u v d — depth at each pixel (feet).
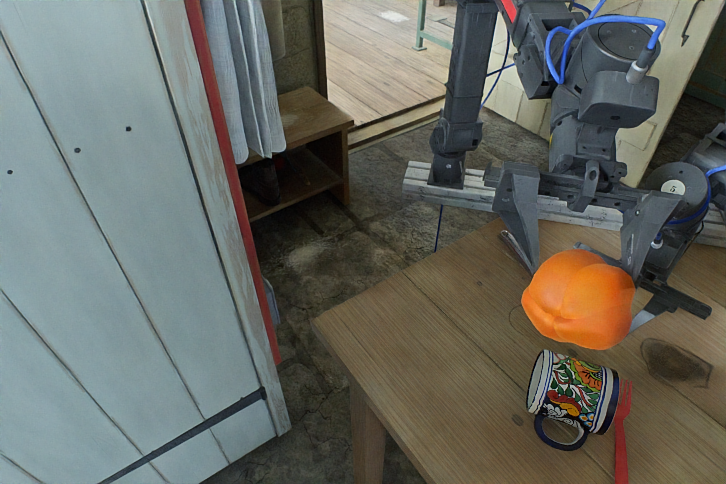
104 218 2.109
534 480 1.813
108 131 1.897
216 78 2.054
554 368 1.864
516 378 2.140
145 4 1.707
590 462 1.857
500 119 8.633
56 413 2.614
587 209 2.792
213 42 2.041
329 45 11.270
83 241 2.112
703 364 2.166
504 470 1.845
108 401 2.806
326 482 4.113
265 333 3.329
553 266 1.110
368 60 10.596
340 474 4.163
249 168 6.482
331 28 12.110
